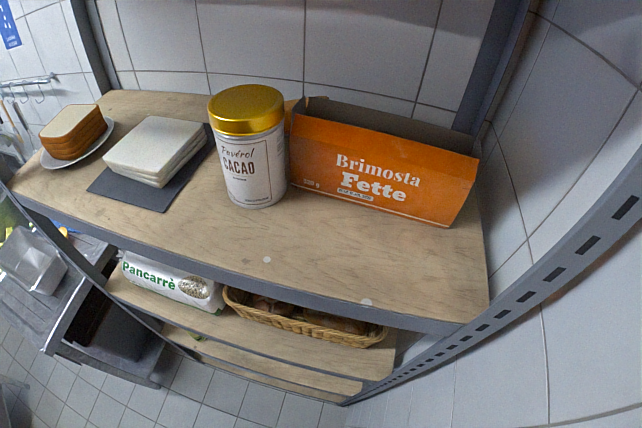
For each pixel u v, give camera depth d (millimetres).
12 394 1022
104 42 483
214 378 1365
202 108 509
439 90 442
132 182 371
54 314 654
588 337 160
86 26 442
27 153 864
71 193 357
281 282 295
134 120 483
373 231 344
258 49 461
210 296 598
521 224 309
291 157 343
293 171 360
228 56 481
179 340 1007
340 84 481
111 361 1171
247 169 306
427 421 404
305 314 679
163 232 325
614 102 165
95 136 418
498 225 370
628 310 128
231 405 1283
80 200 349
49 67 559
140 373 1161
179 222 336
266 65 482
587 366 150
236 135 269
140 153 366
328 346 648
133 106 519
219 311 653
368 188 341
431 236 344
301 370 977
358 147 303
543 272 175
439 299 290
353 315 307
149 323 940
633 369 107
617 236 131
